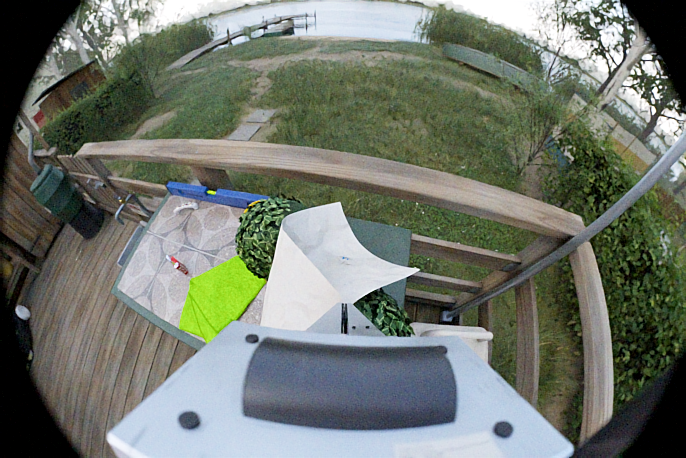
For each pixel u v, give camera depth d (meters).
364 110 3.233
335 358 0.056
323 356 0.057
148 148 0.546
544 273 1.832
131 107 3.346
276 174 0.499
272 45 6.288
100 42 5.519
